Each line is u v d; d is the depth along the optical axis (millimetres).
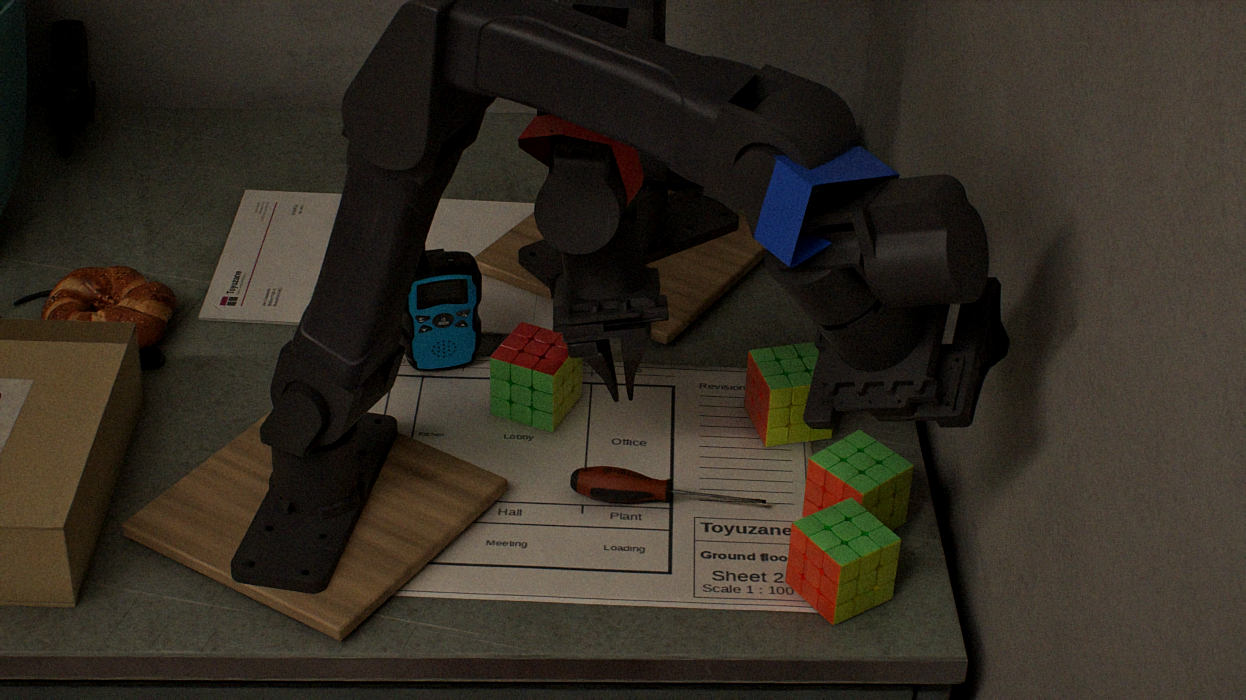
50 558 1491
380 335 1465
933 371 1307
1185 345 1056
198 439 1680
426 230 1423
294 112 2115
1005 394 1469
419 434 1694
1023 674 1404
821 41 2119
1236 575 974
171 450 1667
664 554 1585
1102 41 1222
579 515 1618
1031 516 1386
